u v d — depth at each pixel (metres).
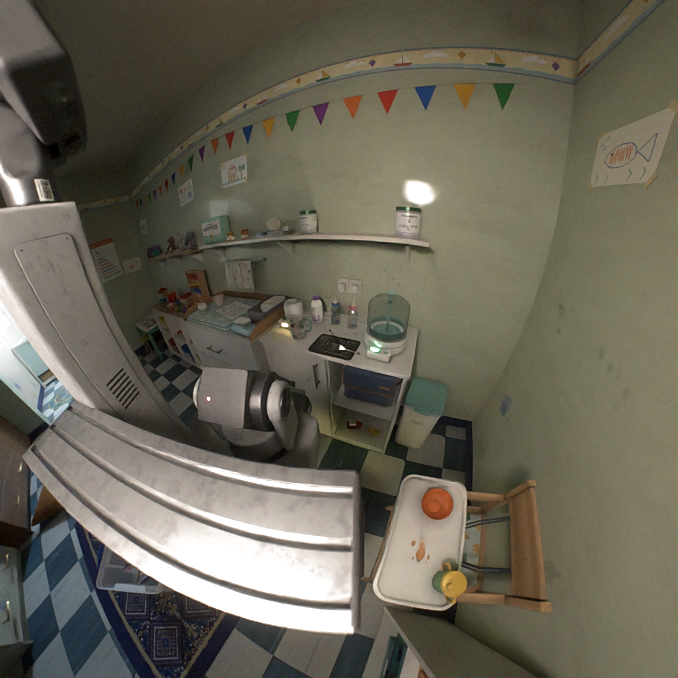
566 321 0.553
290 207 1.113
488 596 0.228
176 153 1.071
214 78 0.615
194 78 0.558
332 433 1.481
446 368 1.311
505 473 0.727
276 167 0.979
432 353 1.297
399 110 0.599
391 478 1.236
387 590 0.300
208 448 0.376
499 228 0.753
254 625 0.410
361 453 1.419
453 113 0.519
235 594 0.053
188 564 0.062
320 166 0.909
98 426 0.128
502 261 0.831
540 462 0.514
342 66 0.502
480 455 1.089
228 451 0.378
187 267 1.822
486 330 1.061
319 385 1.173
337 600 0.059
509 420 0.885
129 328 2.209
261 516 0.097
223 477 0.121
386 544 0.413
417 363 1.385
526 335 0.897
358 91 0.584
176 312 1.760
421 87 0.483
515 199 0.636
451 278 1.003
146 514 0.077
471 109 0.473
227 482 0.114
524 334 0.922
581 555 0.165
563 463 0.392
